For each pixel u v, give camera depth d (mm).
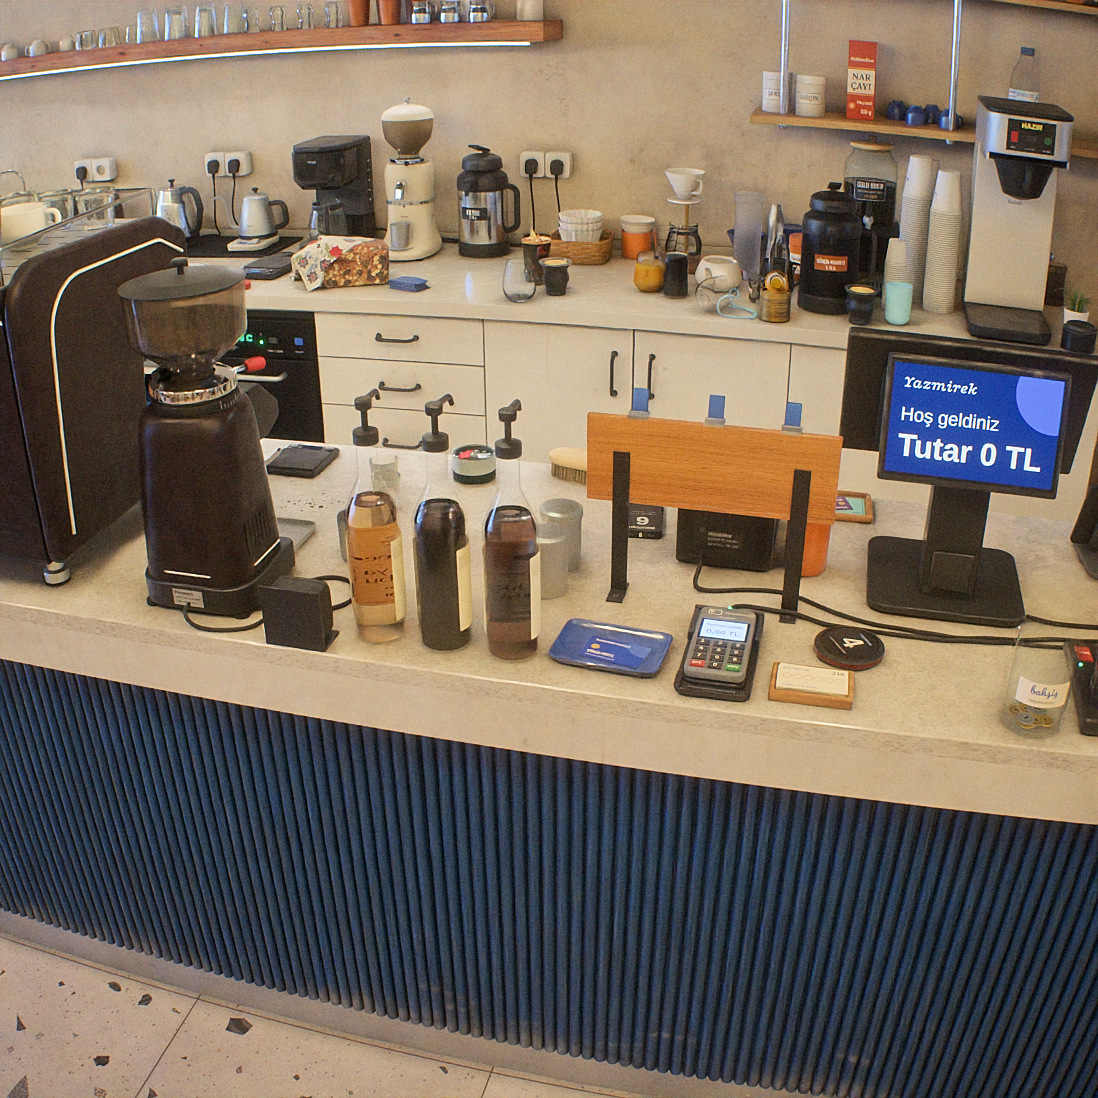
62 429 1622
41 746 1915
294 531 1909
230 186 3883
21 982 2155
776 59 3245
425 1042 2041
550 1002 1869
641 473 1637
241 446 1609
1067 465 1677
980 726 1416
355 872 1839
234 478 1603
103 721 1839
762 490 1601
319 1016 2089
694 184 3284
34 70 3592
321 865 1851
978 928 1575
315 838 1824
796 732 1451
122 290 1505
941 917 1594
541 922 1793
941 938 1601
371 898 1859
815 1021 1745
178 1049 2034
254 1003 2127
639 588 1738
